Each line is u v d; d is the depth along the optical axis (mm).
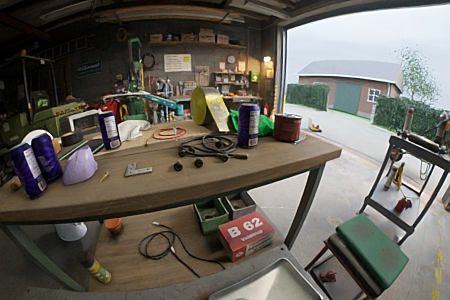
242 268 354
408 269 429
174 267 568
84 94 2784
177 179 276
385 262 287
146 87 3459
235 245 592
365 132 4260
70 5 924
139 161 341
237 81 4161
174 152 393
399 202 656
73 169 223
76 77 2502
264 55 4095
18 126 931
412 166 1823
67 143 445
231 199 1025
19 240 140
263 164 335
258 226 688
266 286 298
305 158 365
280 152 398
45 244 577
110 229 638
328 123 5110
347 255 394
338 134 3673
